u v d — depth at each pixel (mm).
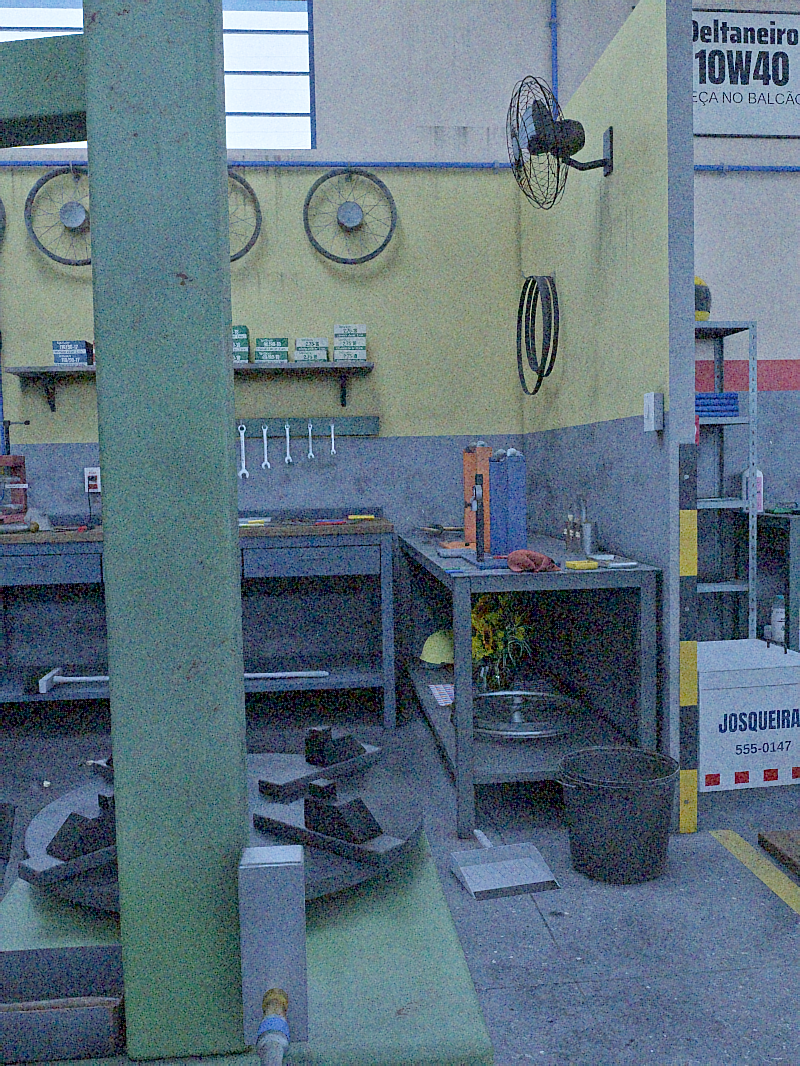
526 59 4753
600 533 3615
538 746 3248
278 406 4749
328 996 966
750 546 4608
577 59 4777
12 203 4568
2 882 1645
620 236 3284
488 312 4817
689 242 2859
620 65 3225
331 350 4756
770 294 4948
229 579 842
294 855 824
